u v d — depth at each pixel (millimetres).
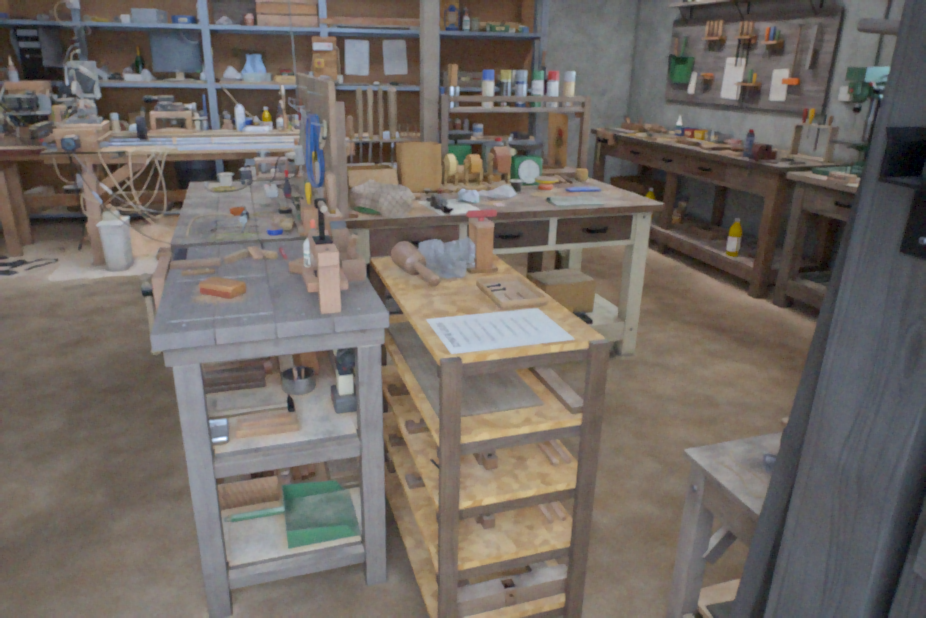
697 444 2714
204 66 5890
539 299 1719
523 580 1774
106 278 4575
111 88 5930
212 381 1987
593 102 6593
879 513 858
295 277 1911
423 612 1863
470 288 1848
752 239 5122
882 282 824
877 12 4018
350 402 1895
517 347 1473
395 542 2131
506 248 3089
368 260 2901
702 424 2866
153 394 3028
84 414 2849
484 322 1609
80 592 1909
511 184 3410
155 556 2052
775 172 4094
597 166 6210
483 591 1735
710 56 5408
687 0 5447
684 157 4984
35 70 5405
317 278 1676
